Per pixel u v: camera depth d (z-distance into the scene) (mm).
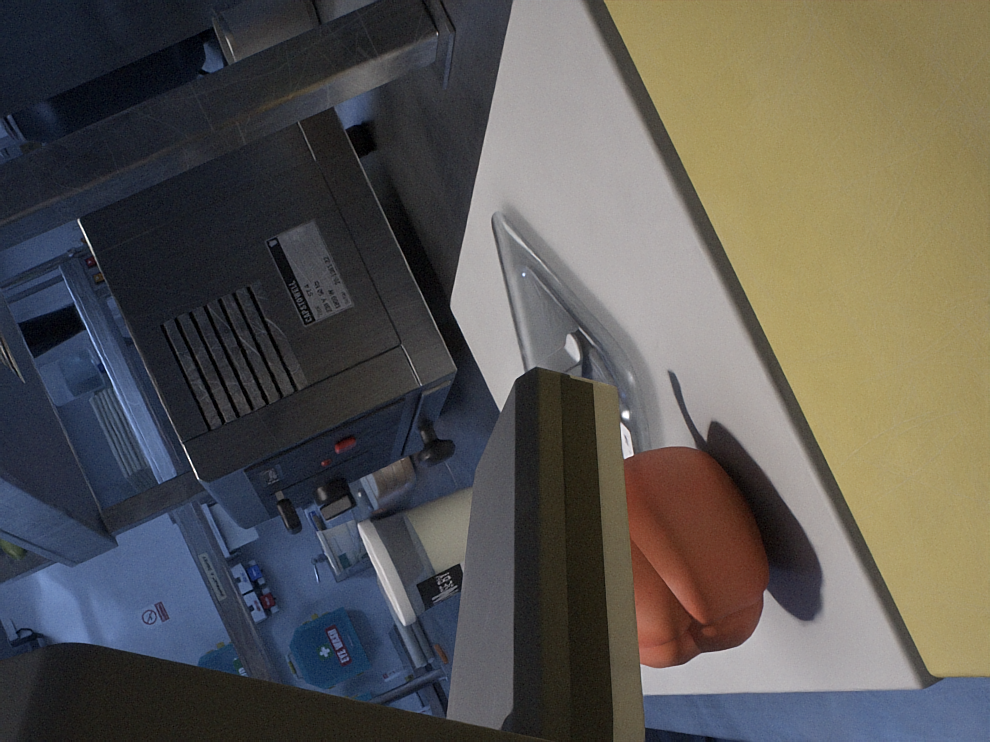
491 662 128
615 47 436
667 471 485
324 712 94
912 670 423
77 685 91
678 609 467
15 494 1088
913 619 377
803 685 531
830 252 327
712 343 460
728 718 715
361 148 963
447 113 713
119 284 930
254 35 930
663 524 472
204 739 91
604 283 545
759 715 655
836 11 278
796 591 490
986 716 412
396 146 878
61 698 90
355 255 938
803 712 586
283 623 5285
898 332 313
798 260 346
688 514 474
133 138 637
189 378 930
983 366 285
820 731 575
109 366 2793
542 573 125
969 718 425
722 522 473
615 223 500
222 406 930
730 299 431
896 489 350
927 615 367
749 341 431
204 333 931
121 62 1422
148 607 5272
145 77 1628
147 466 2834
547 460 137
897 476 347
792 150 323
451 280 901
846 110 292
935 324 296
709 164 372
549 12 468
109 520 1476
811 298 348
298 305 934
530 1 481
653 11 362
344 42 643
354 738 94
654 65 377
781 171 333
